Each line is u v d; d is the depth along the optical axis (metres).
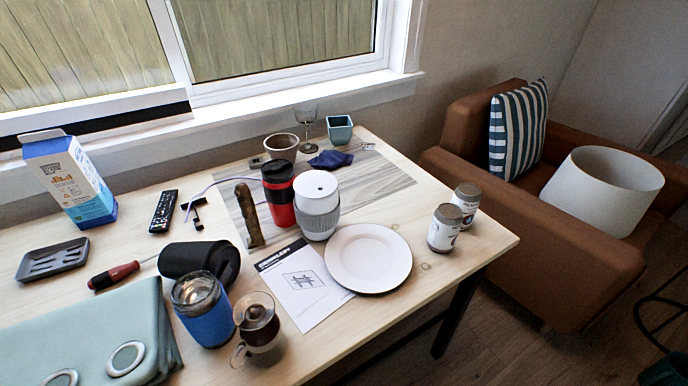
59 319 0.560
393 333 1.340
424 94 1.467
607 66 1.870
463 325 1.369
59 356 0.514
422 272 0.699
